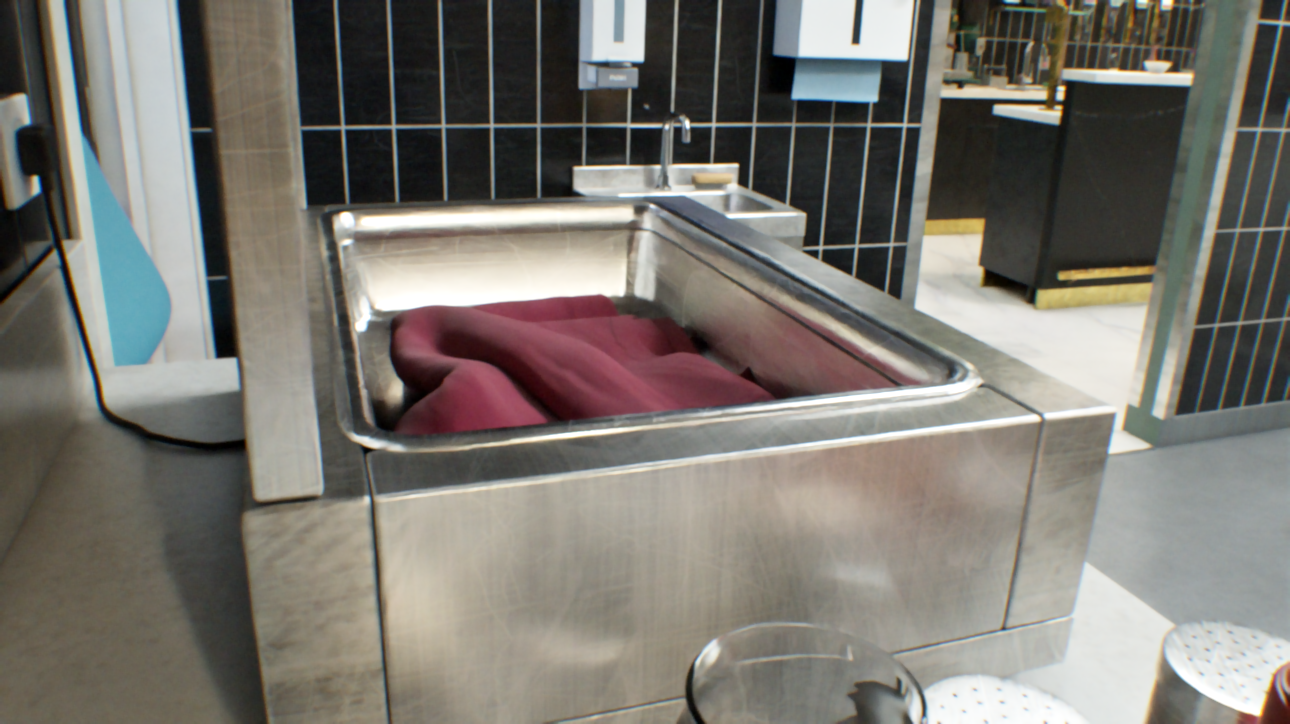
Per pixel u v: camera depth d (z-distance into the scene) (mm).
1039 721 375
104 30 1749
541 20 2047
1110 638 577
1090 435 470
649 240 936
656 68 2161
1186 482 2855
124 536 652
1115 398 3505
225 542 651
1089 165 4393
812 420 444
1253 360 3111
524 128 2111
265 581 357
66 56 920
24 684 504
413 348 693
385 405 691
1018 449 457
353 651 379
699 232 831
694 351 802
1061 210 4424
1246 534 2560
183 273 1934
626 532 401
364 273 869
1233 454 3059
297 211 323
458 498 372
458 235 891
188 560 627
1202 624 439
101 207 1622
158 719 485
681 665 434
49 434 745
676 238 883
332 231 774
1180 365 3002
